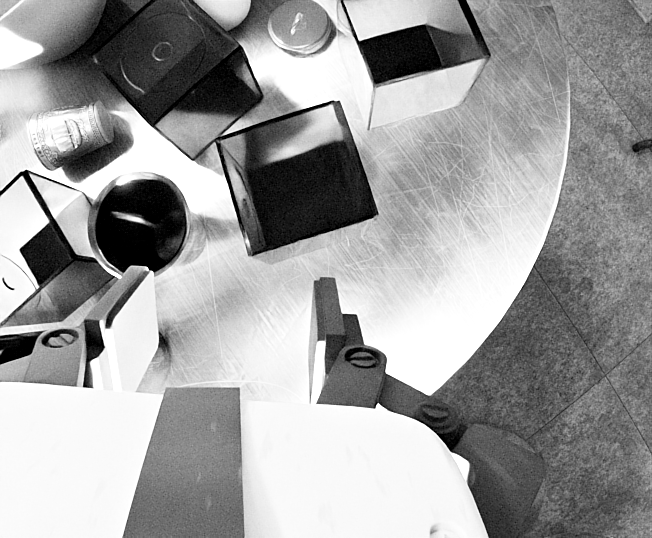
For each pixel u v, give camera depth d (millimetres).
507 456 89
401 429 76
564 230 1305
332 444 69
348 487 61
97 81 352
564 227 1306
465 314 327
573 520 1256
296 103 342
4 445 59
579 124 1318
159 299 340
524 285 1304
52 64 356
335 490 60
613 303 1285
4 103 357
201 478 56
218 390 81
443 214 332
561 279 1298
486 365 1298
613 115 1313
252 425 72
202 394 79
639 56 1318
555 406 1280
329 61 342
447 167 333
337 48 342
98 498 52
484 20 338
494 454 90
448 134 335
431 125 336
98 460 59
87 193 347
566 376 1283
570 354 1286
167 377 336
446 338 327
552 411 1280
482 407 1292
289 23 334
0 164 353
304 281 335
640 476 1250
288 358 332
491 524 73
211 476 57
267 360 333
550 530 1259
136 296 129
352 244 334
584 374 1280
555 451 1272
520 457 89
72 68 354
